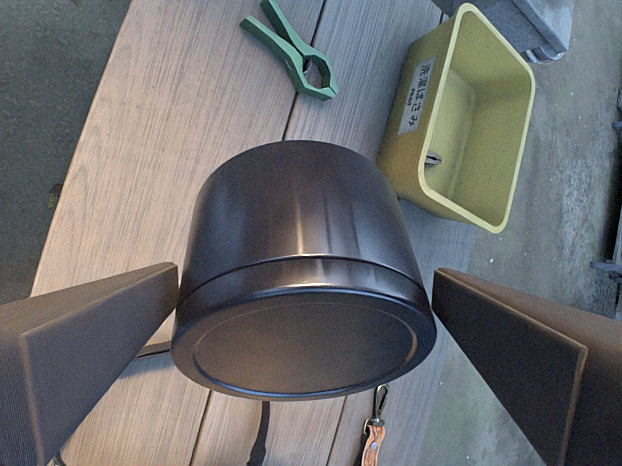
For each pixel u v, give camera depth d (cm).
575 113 182.4
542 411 5.7
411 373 47.7
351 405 42.8
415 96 39.0
